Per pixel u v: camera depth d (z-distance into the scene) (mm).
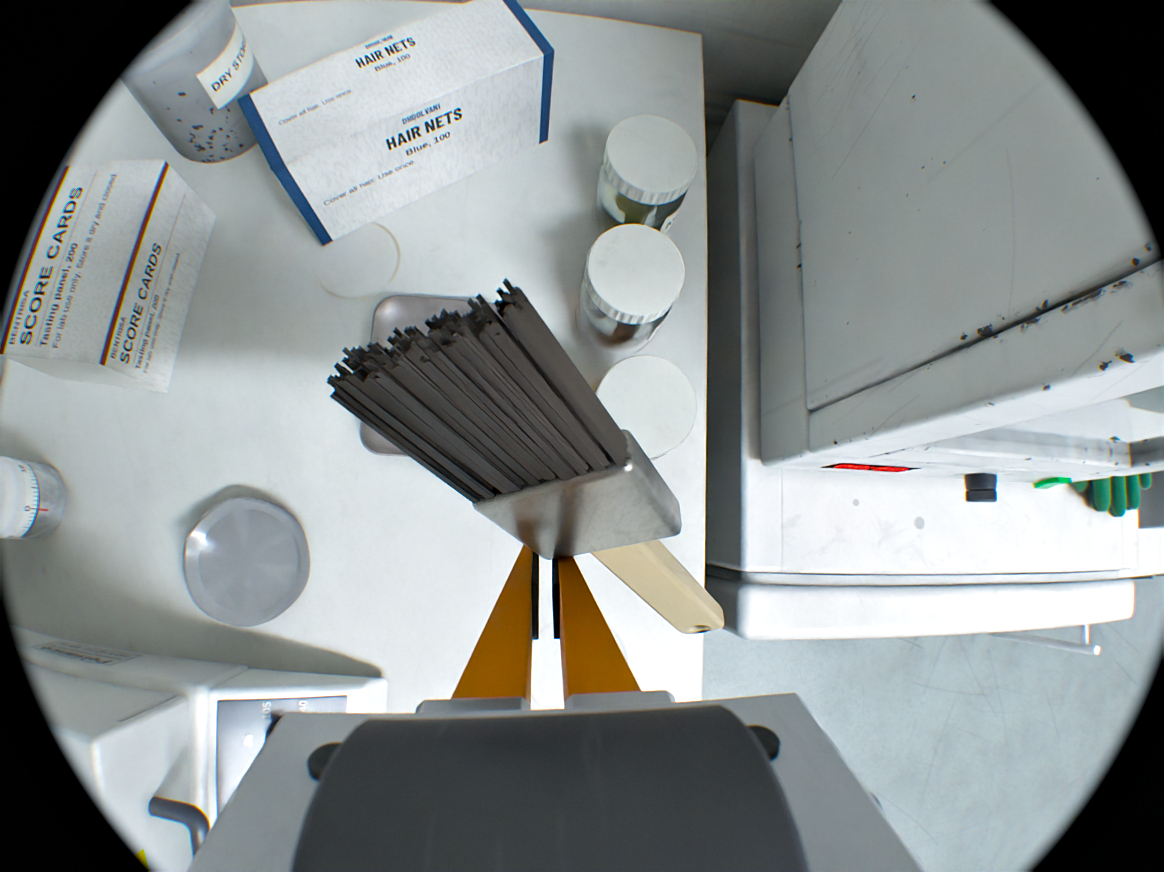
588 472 133
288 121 328
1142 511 592
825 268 380
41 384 373
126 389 384
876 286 318
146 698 273
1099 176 164
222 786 296
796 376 418
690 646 411
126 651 342
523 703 96
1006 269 218
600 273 351
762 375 482
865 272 330
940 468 435
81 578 359
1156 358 152
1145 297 150
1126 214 154
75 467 370
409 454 125
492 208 442
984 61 218
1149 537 629
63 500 359
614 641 124
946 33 242
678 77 486
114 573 364
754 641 1324
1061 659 1432
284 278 412
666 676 406
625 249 356
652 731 51
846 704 1330
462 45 351
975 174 235
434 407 113
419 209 434
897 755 1328
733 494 509
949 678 1376
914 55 273
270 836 54
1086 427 306
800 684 1323
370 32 454
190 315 398
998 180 220
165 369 381
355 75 338
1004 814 1342
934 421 269
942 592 504
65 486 367
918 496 509
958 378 249
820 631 482
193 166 415
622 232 358
